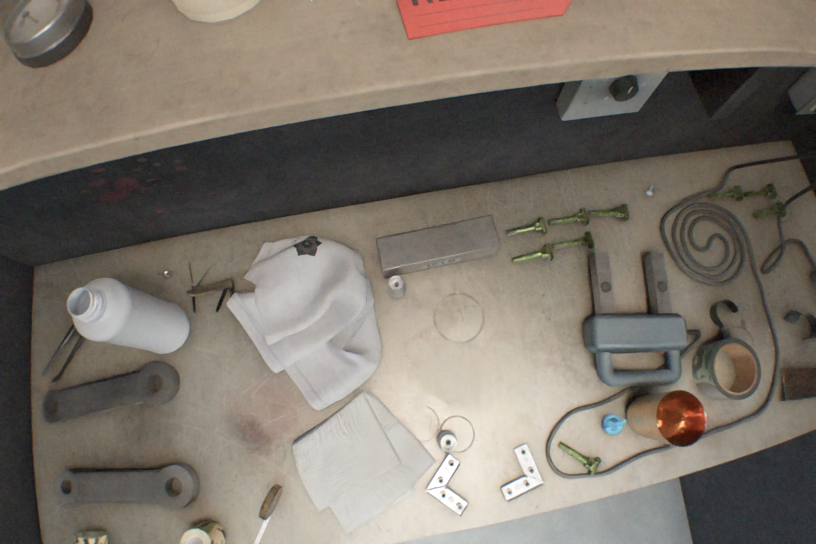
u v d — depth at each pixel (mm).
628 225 761
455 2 241
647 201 773
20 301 713
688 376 691
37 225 622
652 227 760
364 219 767
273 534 635
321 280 715
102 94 230
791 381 674
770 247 749
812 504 851
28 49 221
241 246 755
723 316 717
